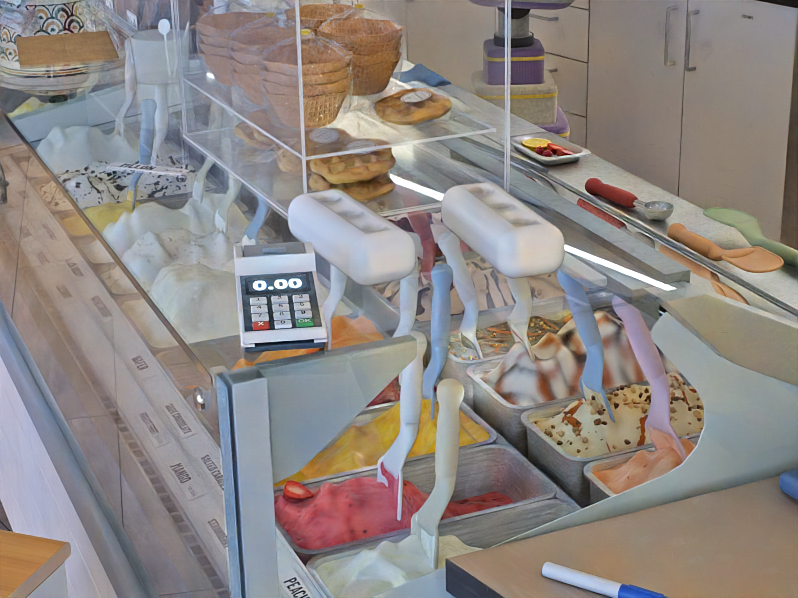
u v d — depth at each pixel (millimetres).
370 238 1627
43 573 1732
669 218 2613
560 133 4933
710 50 4827
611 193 2680
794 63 4540
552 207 1885
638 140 5185
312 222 1711
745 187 4842
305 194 1766
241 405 1463
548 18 5353
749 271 2290
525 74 4929
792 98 4577
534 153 2916
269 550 1530
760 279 2341
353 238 1634
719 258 2376
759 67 4681
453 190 1777
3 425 3214
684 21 4888
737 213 2536
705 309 1648
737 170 4852
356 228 1652
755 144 4766
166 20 2546
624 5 5090
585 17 5256
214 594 1788
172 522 1943
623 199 2657
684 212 2641
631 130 5202
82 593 2564
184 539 1904
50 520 2782
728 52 4768
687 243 2456
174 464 2064
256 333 1476
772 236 4798
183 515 1959
